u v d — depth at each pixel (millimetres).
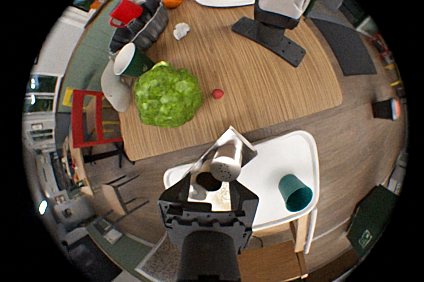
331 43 644
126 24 212
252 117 249
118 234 1482
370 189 541
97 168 1676
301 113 223
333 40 621
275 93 234
